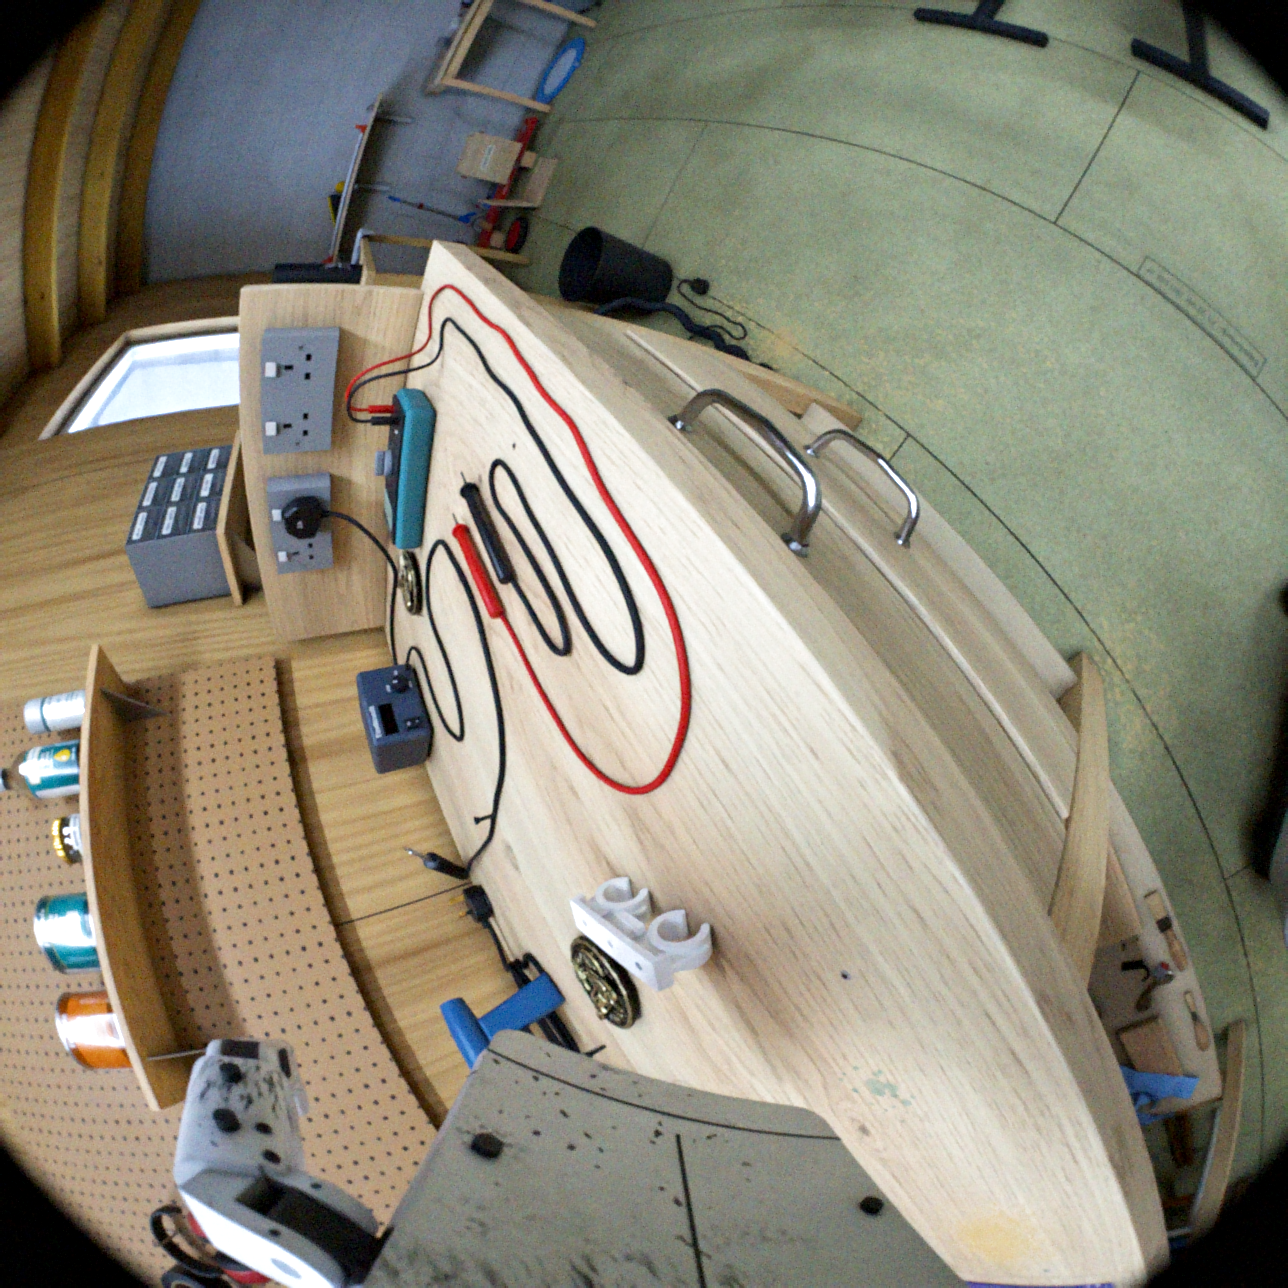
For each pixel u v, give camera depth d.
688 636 0.167
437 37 1.091
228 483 0.630
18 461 0.459
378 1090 0.328
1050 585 0.673
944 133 0.523
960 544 0.636
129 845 0.343
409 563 0.484
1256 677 0.331
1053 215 0.446
